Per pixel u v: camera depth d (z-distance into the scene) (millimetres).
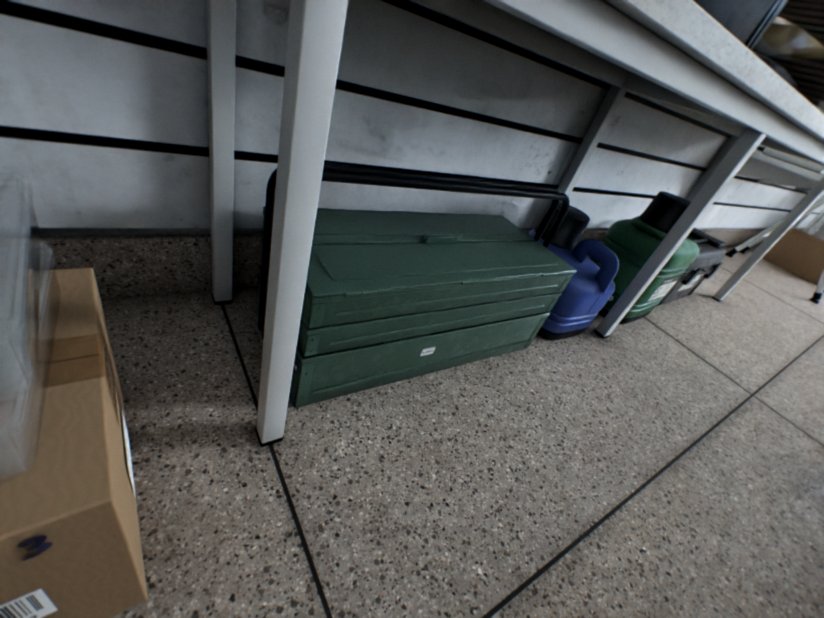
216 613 316
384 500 431
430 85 588
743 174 1321
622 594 423
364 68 523
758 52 603
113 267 525
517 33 575
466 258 556
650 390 756
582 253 769
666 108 970
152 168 469
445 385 604
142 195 482
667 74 394
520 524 454
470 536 426
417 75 567
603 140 898
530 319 676
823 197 1597
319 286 401
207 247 576
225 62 417
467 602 374
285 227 279
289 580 348
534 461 534
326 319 420
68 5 354
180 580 326
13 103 375
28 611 235
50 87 381
